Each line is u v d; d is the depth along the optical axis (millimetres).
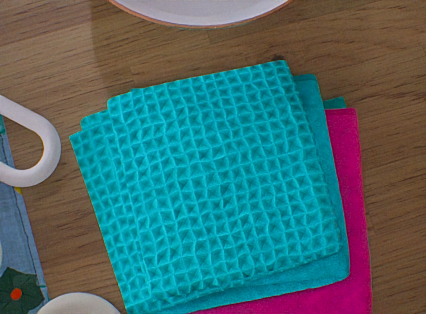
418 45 705
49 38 697
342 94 695
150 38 699
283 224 642
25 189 673
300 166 648
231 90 672
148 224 644
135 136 661
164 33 700
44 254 663
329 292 652
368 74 699
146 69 694
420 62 702
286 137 654
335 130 676
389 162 685
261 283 646
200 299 644
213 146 652
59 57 694
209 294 645
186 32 701
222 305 644
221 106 664
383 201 679
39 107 686
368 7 710
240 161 650
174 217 642
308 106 674
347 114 676
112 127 667
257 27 704
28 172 654
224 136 654
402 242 673
